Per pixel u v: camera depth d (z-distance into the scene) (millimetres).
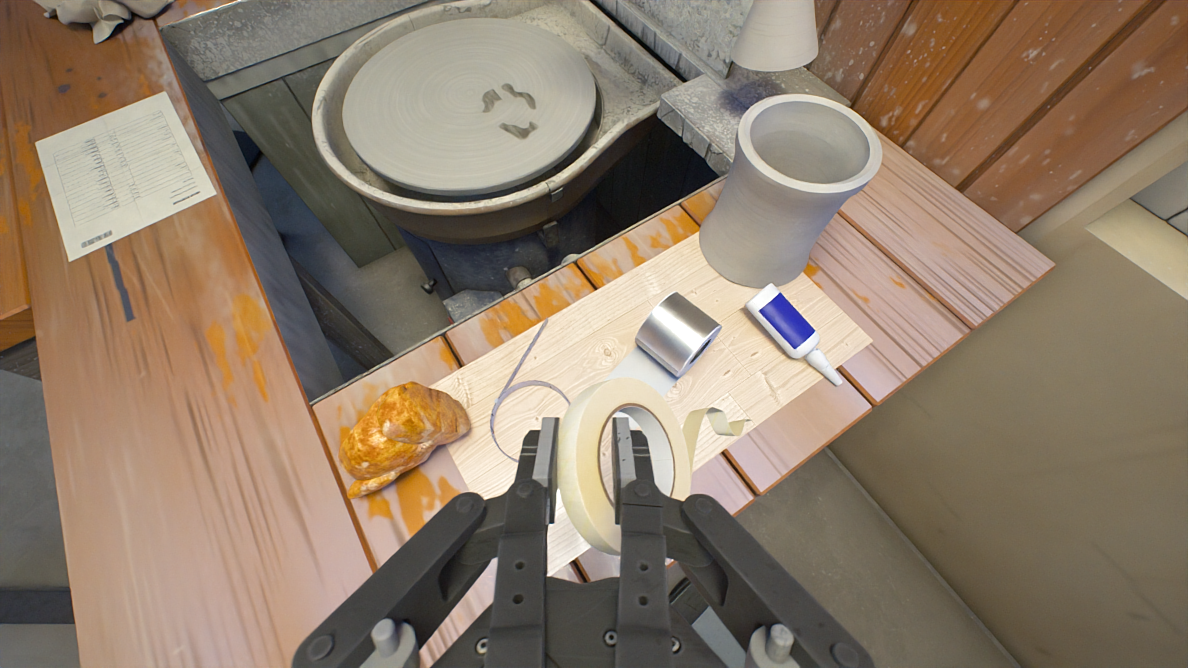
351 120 683
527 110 688
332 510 416
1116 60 407
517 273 799
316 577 393
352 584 390
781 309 461
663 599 106
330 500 420
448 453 437
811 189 378
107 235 556
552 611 110
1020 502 743
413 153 652
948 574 992
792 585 114
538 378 469
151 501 422
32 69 696
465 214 605
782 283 509
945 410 777
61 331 500
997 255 528
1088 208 484
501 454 436
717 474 426
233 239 552
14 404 1218
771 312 461
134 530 411
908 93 565
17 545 1068
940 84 531
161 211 571
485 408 456
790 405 454
